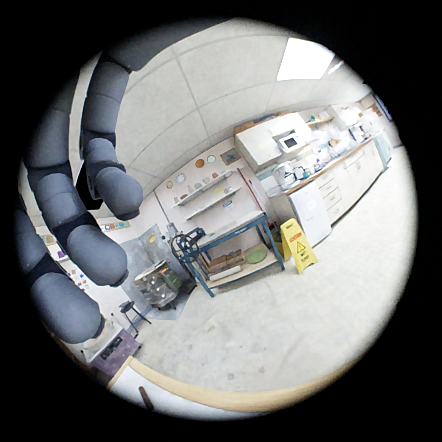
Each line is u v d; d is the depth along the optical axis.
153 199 2.024
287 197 1.053
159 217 2.044
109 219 1.631
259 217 1.042
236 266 1.294
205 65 0.330
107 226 1.516
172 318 1.064
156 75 0.288
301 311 0.483
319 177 0.926
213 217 1.840
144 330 0.876
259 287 1.034
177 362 0.397
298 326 0.390
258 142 1.249
